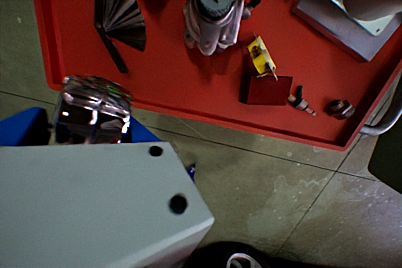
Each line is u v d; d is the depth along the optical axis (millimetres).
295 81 291
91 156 50
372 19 229
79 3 241
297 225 1594
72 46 263
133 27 251
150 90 294
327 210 1513
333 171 1329
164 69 279
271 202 1461
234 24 191
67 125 77
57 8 243
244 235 1643
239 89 295
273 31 259
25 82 1014
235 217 1534
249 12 198
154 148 63
